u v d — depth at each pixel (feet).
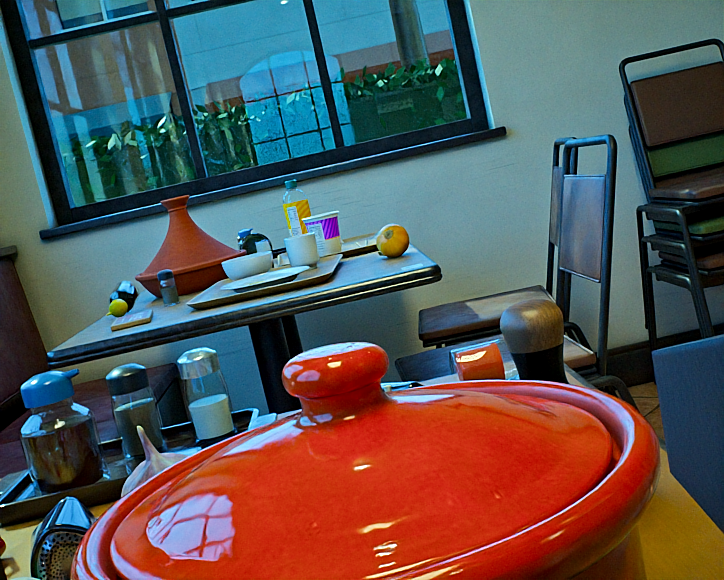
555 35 10.010
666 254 9.378
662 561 1.388
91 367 10.238
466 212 10.197
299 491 0.988
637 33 10.041
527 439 1.054
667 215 8.935
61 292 10.129
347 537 0.916
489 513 0.926
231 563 0.936
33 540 1.742
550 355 1.912
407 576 0.827
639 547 1.066
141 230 10.084
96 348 5.601
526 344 1.905
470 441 1.034
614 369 10.402
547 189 10.202
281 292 5.998
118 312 6.668
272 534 0.946
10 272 9.790
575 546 0.866
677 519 1.515
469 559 0.835
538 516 0.916
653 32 10.047
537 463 1.009
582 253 6.535
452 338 8.102
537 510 0.924
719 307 10.432
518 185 10.184
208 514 1.021
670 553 1.407
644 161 9.619
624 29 10.031
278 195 10.096
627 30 10.034
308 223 7.568
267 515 0.972
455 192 10.167
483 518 0.919
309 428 1.106
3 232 10.029
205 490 1.075
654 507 1.579
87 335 6.044
